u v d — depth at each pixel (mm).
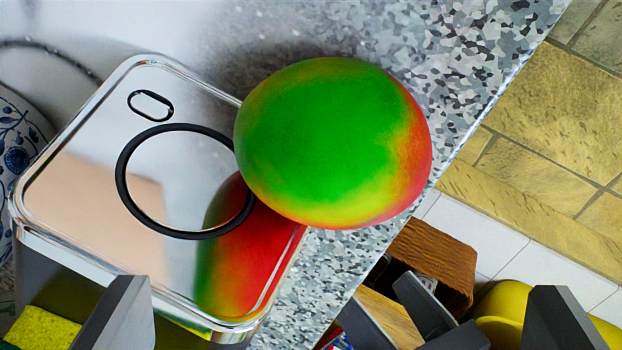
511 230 1453
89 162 284
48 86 372
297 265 400
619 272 1465
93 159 285
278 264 280
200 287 266
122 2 314
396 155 231
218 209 288
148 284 174
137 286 167
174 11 307
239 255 279
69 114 381
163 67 324
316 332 440
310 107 230
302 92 236
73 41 342
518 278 1531
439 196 1452
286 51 300
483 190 1485
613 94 1288
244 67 315
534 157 1445
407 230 1483
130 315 158
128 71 316
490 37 262
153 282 259
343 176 224
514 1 249
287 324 446
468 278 1453
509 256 1496
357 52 288
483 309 1518
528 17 251
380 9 271
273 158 228
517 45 260
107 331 148
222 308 264
